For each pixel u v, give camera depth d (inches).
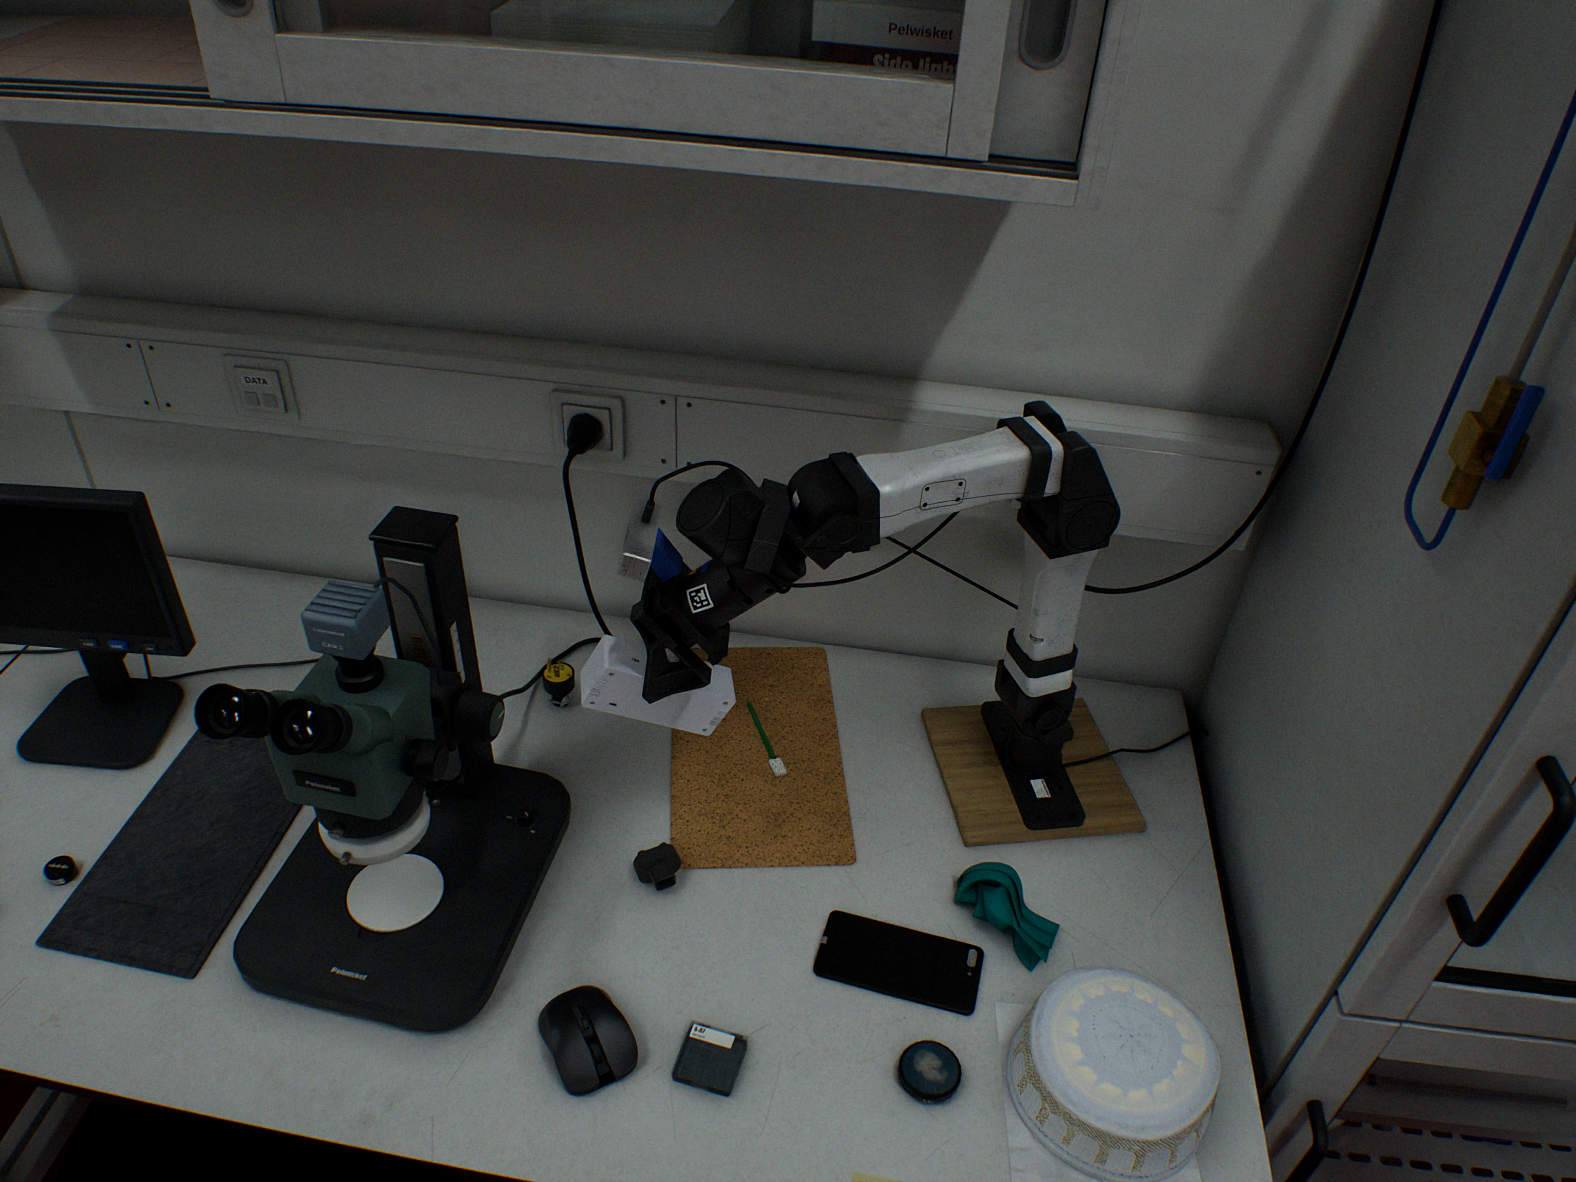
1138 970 43.79
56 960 41.37
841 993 42.41
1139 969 43.83
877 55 31.89
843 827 48.85
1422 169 38.06
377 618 36.51
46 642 47.46
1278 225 42.93
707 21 32.12
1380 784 35.95
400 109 32.22
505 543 58.14
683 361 49.21
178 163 47.86
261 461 57.20
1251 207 42.68
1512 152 31.93
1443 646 32.99
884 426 47.54
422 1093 38.30
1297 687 44.33
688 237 46.79
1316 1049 38.01
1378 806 35.88
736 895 45.80
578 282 48.73
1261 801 46.64
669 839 47.95
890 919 45.23
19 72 35.63
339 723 33.41
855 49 31.90
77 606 46.08
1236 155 41.62
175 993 40.67
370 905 42.82
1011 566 54.45
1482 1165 51.64
